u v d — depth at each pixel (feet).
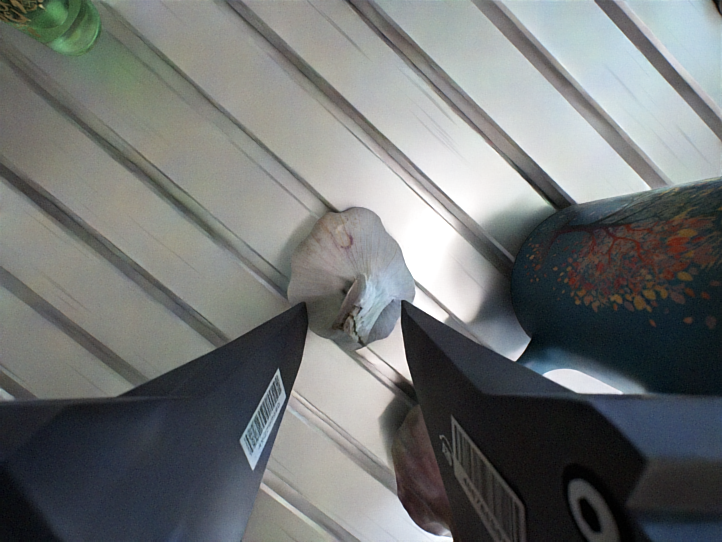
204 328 0.488
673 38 0.458
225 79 0.432
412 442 0.403
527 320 0.440
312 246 0.332
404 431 0.427
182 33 0.423
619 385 0.321
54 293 0.446
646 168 0.486
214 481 0.166
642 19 0.453
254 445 0.209
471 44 0.444
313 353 0.473
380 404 0.486
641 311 0.260
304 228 0.455
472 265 0.473
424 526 0.382
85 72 0.422
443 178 0.459
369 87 0.442
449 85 0.457
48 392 0.458
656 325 0.248
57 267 0.443
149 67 0.429
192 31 0.424
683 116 0.469
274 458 0.485
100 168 0.434
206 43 0.426
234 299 0.459
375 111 0.446
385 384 0.486
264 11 0.426
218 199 0.445
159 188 0.462
